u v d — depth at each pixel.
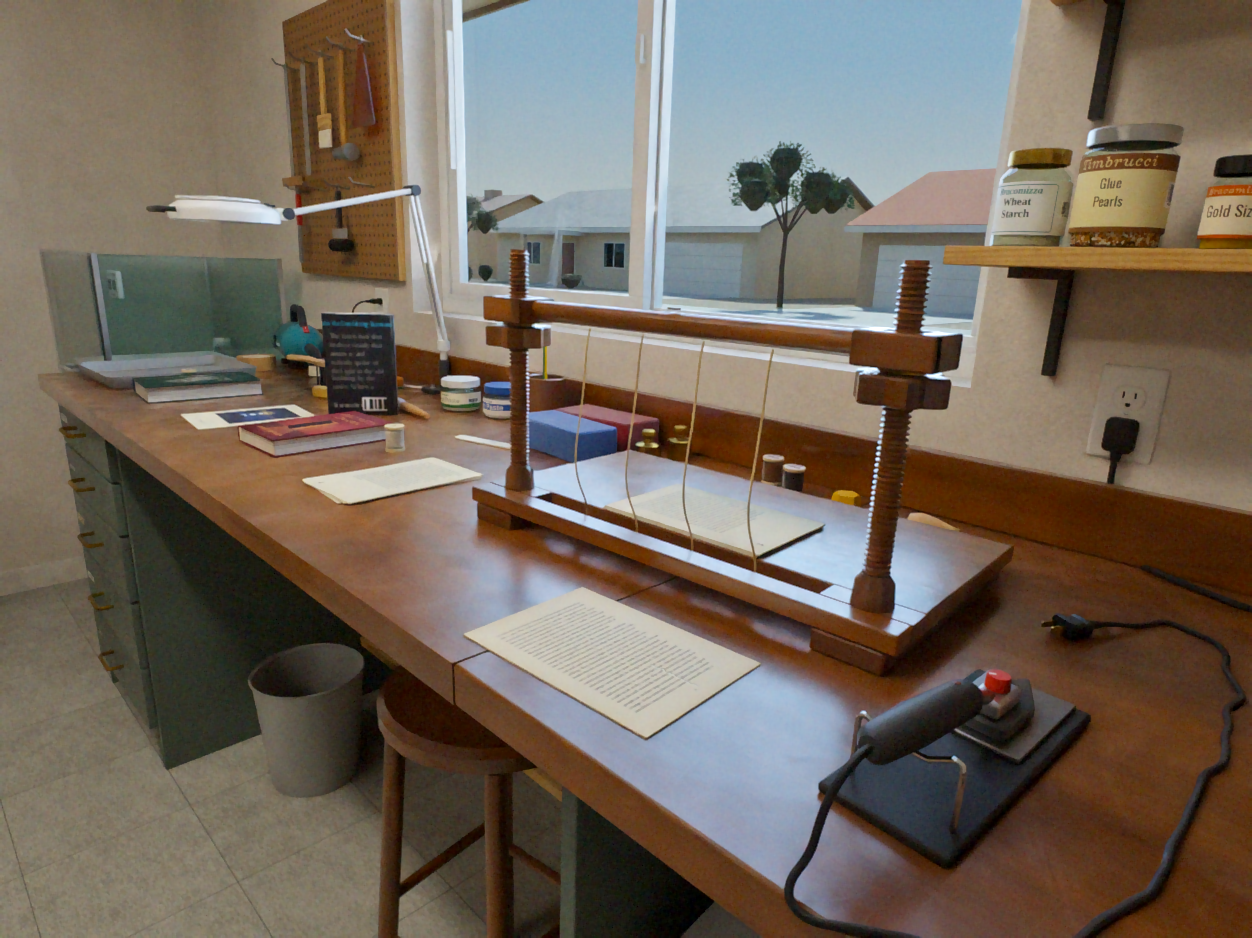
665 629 0.711
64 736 1.966
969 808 0.478
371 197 1.666
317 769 1.761
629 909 0.714
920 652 0.689
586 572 0.838
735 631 0.716
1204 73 0.820
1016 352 1.001
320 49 2.126
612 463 1.130
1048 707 0.586
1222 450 0.864
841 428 1.202
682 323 0.758
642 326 0.794
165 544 1.741
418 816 1.732
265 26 2.406
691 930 0.711
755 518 0.892
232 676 1.917
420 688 1.049
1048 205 0.821
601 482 1.031
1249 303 0.826
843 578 0.740
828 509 0.951
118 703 2.116
